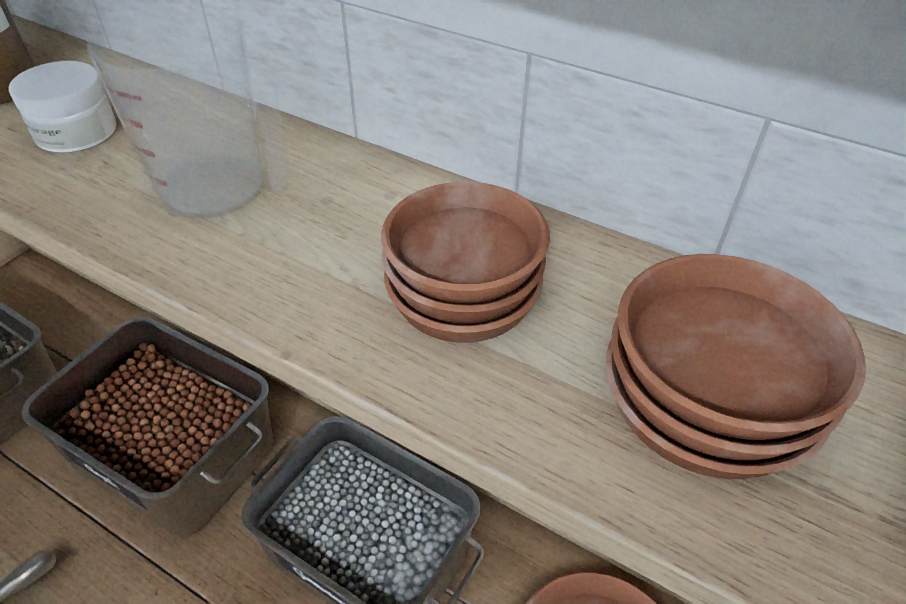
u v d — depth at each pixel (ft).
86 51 2.200
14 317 2.784
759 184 1.347
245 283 1.467
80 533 2.526
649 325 1.210
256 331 1.371
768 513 1.107
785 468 1.092
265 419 2.611
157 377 2.756
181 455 2.536
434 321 1.308
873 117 1.176
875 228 1.282
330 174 1.745
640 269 1.506
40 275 3.475
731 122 1.300
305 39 1.741
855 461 1.175
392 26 1.574
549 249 1.550
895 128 1.169
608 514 1.103
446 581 2.320
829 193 1.286
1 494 2.633
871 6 1.079
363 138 1.856
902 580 1.033
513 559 2.469
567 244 1.563
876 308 1.381
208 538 2.515
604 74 1.378
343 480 2.439
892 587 1.026
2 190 1.687
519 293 1.286
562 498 1.122
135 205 1.650
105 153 1.802
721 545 1.069
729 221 1.437
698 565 1.046
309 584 2.274
